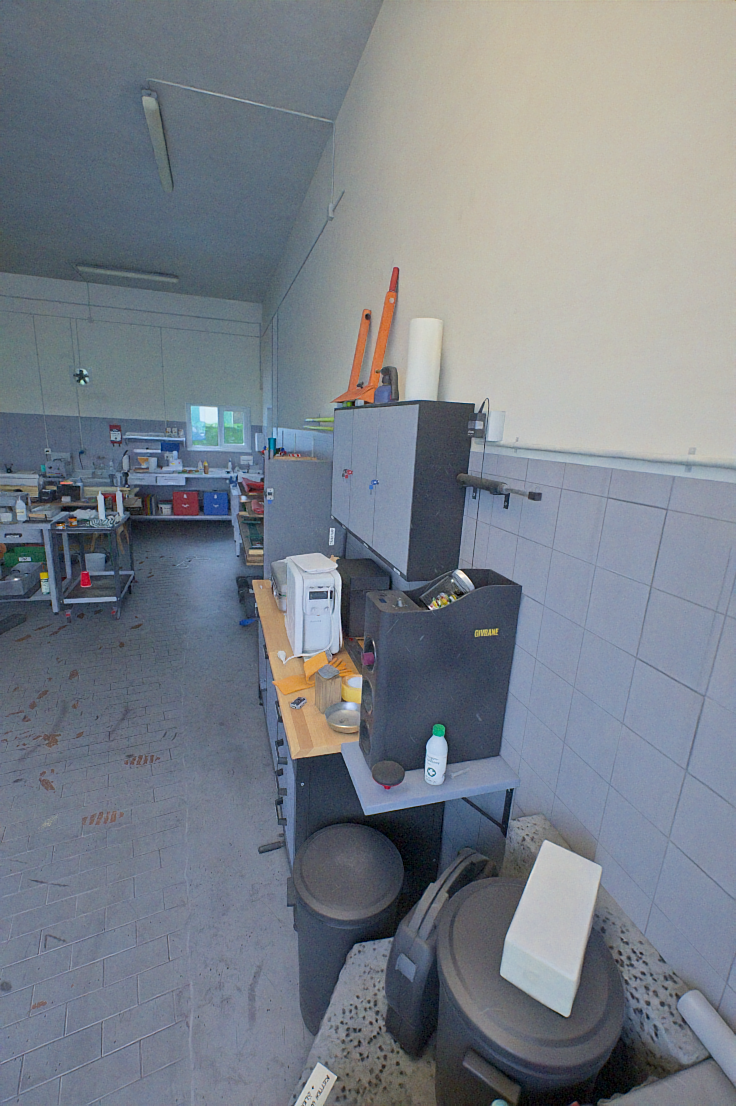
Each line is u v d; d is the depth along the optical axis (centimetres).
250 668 368.9
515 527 139.0
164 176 390.8
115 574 428.7
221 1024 150.7
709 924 86.0
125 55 275.5
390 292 218.2
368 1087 101.1
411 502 162.7
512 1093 76.3
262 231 519.3
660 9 91.3
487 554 153.9
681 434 89.5
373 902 134.2
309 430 445.2
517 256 136.0
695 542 86.6
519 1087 77.1
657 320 93.7
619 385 103.0
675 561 90.5
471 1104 85.6
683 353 88.7
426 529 165.3
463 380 167.4
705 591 85.1
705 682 85.5
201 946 172.7
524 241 132.8
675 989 89.6
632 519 99.7
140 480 789.0
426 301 194.6
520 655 138.4
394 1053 106.8
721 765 83.2
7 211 501.9
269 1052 144.6
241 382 859.1
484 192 151.4
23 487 601.4
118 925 178.3
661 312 92.9
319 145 354.1
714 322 83.1
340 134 313.6
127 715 303.3
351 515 235.9
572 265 115.4
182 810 232.1
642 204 96.3
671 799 92.7
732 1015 82.5
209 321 820.7
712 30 82.1
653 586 95.3
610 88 103.1
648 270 95.4
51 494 568.3
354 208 287.8
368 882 139.4
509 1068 77.3
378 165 245.1
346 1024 111.5
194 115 326.7
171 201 458.6
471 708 140.1
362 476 216.2
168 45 266.4
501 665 139.1
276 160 377.4
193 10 242.7
